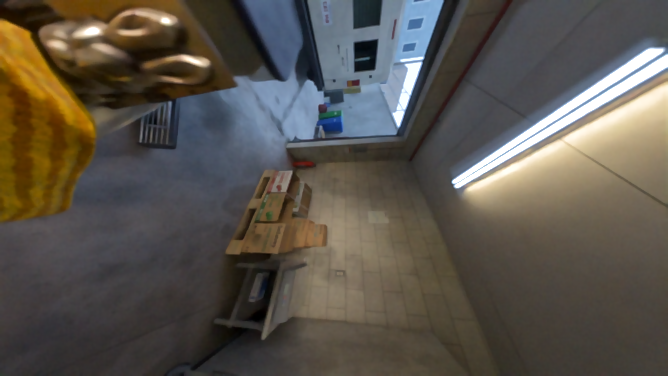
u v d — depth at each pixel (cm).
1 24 9.3
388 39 258.7
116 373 67.2
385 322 139.0
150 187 81.4
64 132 13.5
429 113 177.1
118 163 70.7
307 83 398.3
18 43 9.9
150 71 12.0
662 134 49.6
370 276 163.5
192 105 105.2
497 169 105.8
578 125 67.1
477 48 109.9
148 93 14.6
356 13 237.0
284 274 123.5
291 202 184.8
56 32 9.6
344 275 163.4
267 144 195.9
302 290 141.4
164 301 84.9
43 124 12.6
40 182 12.5
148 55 11.4
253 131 169.3
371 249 181.1
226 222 128.1
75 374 57.6
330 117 495.4
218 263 118.9
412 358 94.1
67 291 56.8
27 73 11.2
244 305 118.8
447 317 136.3
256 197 165.6
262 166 182.8
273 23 17.4
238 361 87.4
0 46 10.1
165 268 86.1
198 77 12.6
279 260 175.2
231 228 132.9
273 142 211.1
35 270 51.4
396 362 90.4
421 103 166.3
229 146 135.2
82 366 59.1
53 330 53.9
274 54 17.3
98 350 62.9
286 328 122.8
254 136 170.6
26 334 49.5
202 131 111.4
